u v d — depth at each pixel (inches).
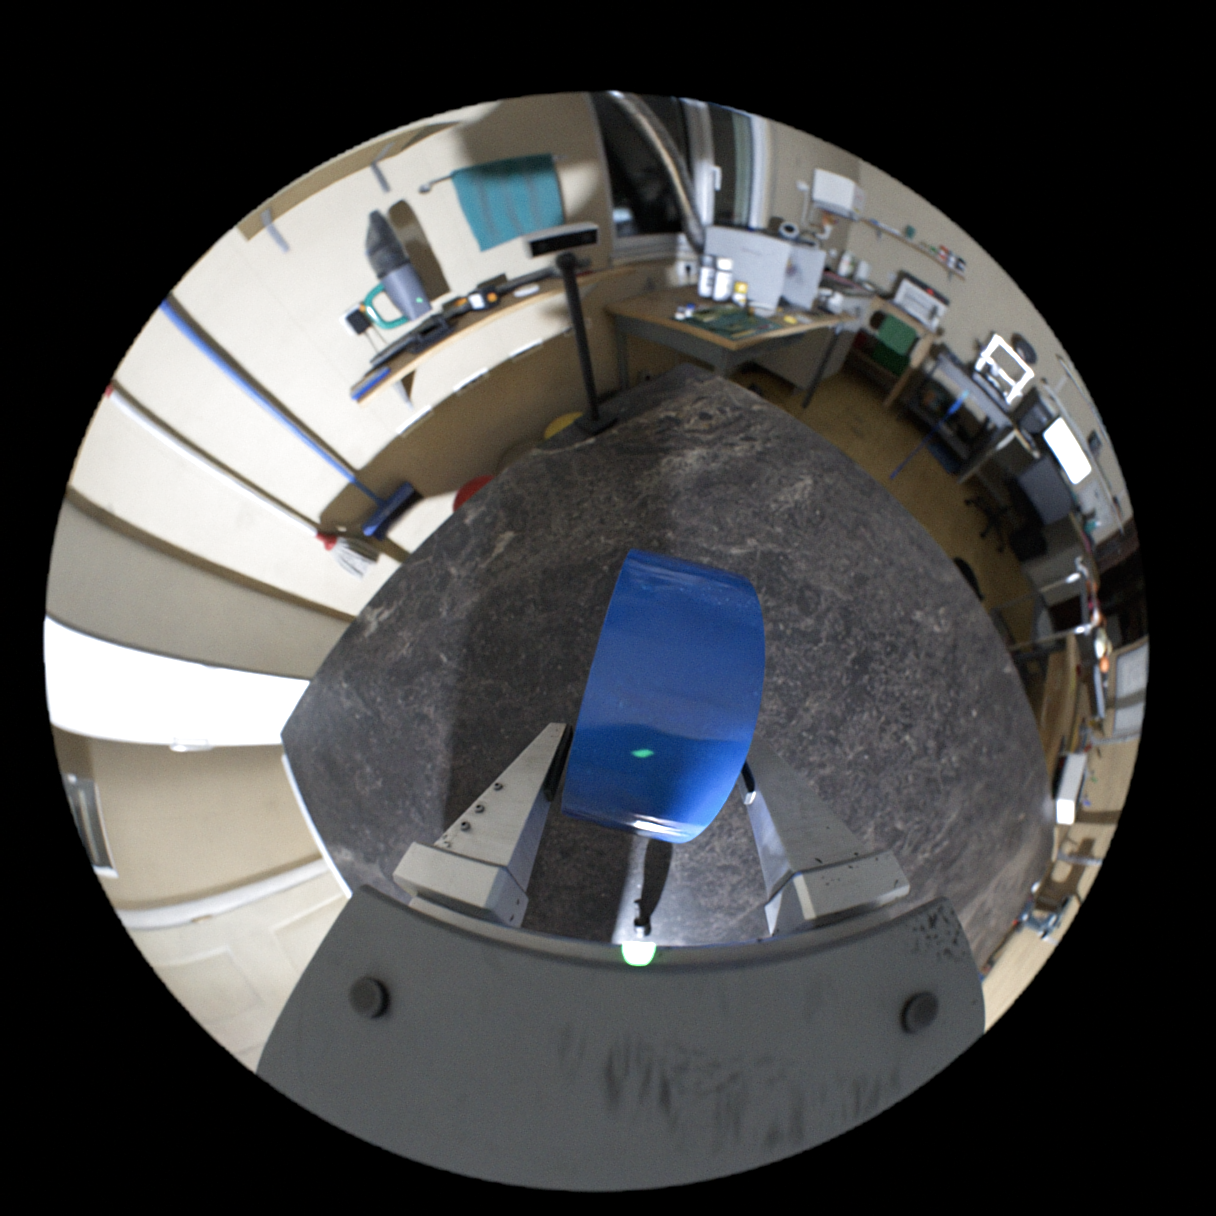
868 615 11.99
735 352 24.87
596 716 2.86
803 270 18.11
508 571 15.36
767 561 13.47
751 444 15.27
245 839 17.86
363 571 38.13
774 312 22.57
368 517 35.07
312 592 35.31
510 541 15.81
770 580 13.23
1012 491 22.13
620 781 2.91
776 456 14.84
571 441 17.10
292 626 30.81
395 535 41.38
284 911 15.79
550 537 15.46
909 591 11.74
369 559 37.70
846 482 13.79
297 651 29.55
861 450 48.48
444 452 36.36
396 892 12.05
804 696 11.79
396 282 10.38
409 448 31.80
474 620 15.01
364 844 13.01
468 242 12.15
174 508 9.73
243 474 16.00
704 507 14.62
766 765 2.79
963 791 8.31
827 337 33.95
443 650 14.92
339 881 12.65
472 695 14.10
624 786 2.92
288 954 11.36
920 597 11.53
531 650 14.17
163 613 10.05
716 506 14.54
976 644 10.00
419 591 16.09
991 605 34.39
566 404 43.06
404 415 27.40
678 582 3.41
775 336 23.16
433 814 12.97
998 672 9.08
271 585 28.15
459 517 16.92
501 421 38.41
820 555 13.09
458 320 19.06
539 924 10.92
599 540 14.99
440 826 12.77
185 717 13.26
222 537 17.74
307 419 18.38
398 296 11.83
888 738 10.45
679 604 3.17
